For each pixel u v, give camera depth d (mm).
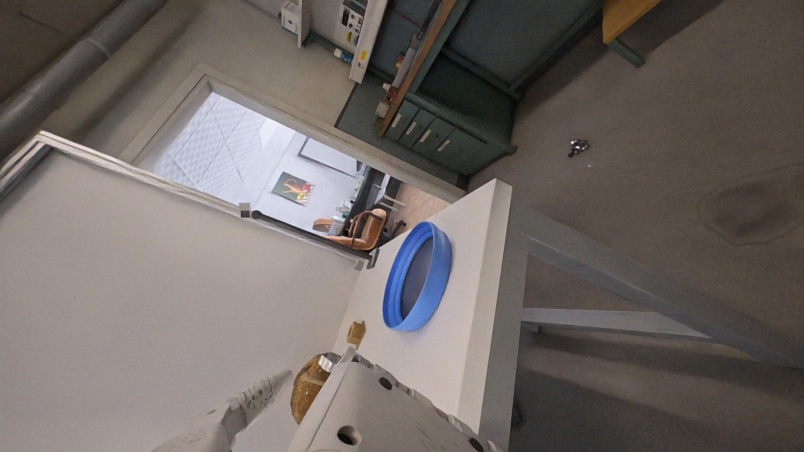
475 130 1818
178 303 777
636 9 1067
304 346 859
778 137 721
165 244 805
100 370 684
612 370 853
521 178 1696
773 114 748
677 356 731
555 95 1717
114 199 792
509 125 2049
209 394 745
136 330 729
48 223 727
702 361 686
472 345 283
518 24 1721
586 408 877
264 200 5296
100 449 647
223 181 3432
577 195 1248
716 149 835
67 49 1585
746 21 899
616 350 865
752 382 604
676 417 688
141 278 763
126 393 689
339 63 2258
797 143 685
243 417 107
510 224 362
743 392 610
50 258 709
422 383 328
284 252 916
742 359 629
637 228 953
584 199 1204
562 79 1716
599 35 1557
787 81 749
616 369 845
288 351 840
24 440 611
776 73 777
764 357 547
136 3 1505
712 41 973
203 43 1888
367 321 645
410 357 381
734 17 938
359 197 4096
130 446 666
